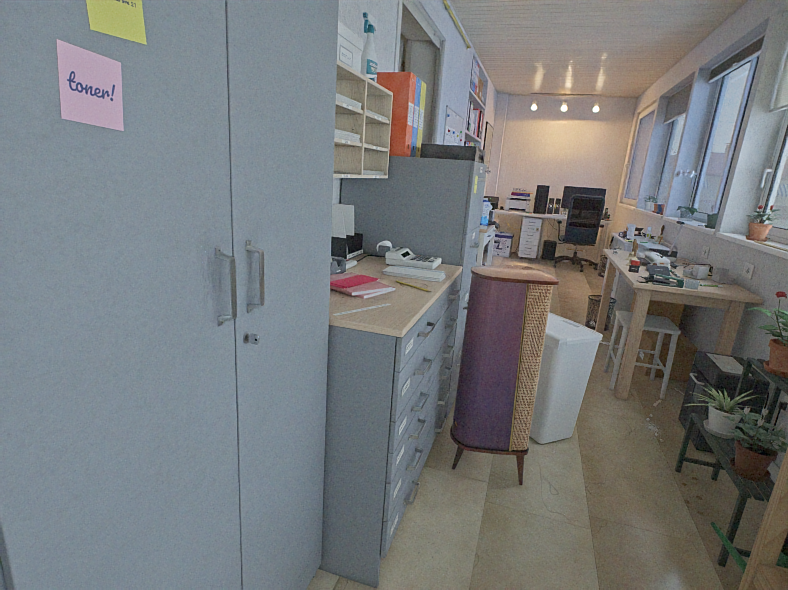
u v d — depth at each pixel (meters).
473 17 4.019
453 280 1.886
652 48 4.544
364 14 1.772
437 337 1.703
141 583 0.689
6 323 0.455
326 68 1.004
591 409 2.652
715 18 3.648
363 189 2.145
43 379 0.499
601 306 3.874
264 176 0.840
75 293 0.520
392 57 2.608
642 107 6.538
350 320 1.230
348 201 2.182
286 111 0.878
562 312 4.590
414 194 2.077
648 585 1.503
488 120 6.957
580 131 7.391
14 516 0.491
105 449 0.591
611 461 2.165
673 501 1.917
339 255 2.008
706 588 1.507
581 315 4.533
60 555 0.551
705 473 2.124
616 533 1.718
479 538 1.648
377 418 1.271
